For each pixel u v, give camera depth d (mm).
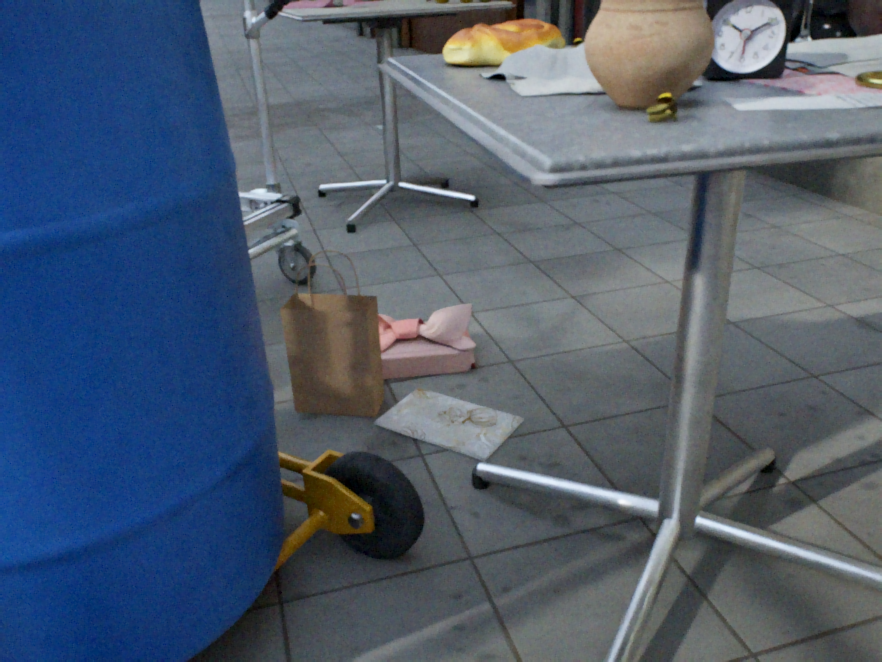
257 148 4106
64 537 768
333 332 1531
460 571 1189
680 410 1056
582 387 1683
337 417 1612
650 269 2298
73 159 660
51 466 735
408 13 2415
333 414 1621
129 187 703
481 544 1242
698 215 939
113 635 845
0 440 707
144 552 825
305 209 3022
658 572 1062
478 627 1087
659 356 1799
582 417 1573
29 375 695
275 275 2379
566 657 1034
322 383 1589
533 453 1466
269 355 1885
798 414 1551
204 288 808
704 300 975
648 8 606
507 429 1529
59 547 768
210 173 802
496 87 809
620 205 2901
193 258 786
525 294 2164
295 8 2716
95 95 662
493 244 2558
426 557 1220
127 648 861
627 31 613
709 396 1040
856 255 2335
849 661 1009
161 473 807
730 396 1624
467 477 1406
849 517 1264
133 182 706
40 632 810
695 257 960
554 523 1281
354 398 1593
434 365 1747
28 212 648
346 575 1191
